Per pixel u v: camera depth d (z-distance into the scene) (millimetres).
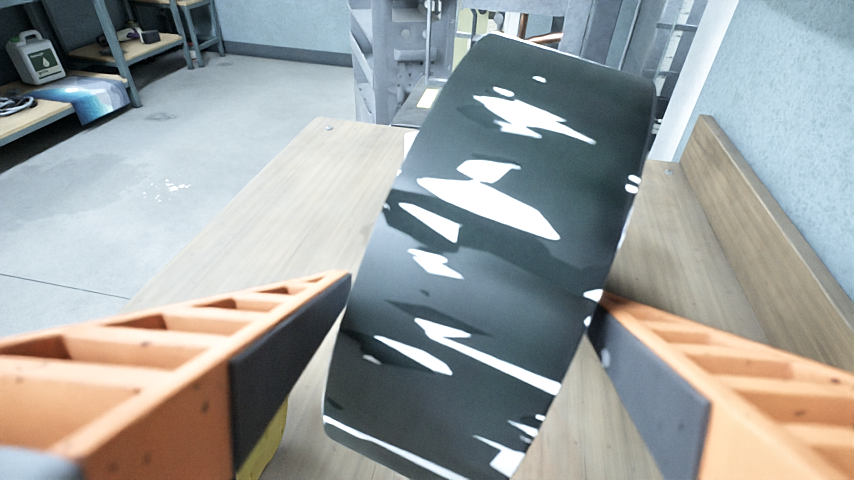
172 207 2037
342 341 93
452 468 99
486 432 90
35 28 2675
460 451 94
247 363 58
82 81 2685
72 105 2441
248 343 60
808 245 408
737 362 65
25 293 1590
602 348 88
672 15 2517
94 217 1953
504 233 84
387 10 1610
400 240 87
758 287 447
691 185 639
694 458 53
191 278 452
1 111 2250
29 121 2239
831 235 389
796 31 484
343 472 310
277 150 2506
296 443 325
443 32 1712
